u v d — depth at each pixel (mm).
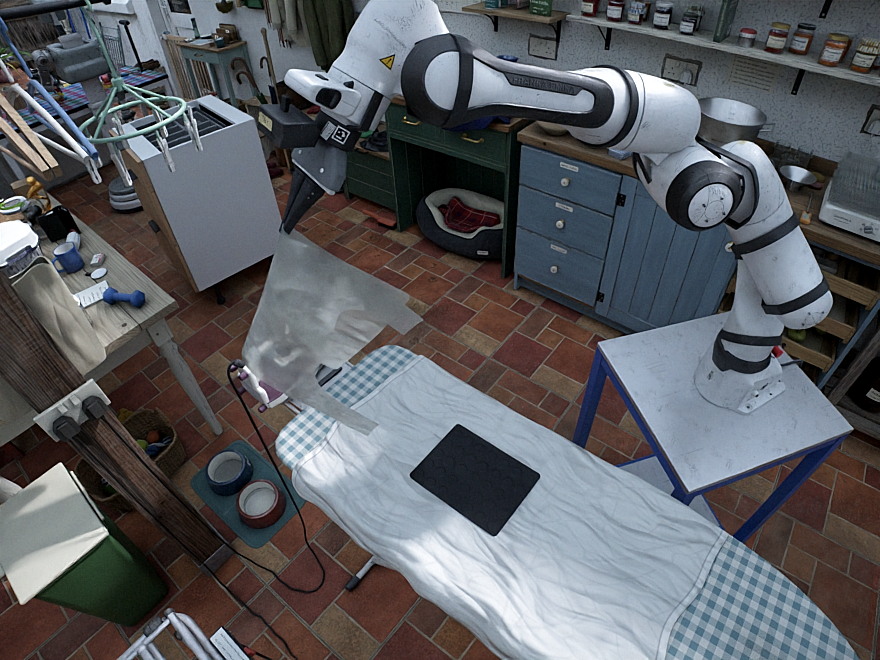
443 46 507
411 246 3061
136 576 1430
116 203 3440
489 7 2220
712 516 1466
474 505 905
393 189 2961
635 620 750
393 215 3319
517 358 2393
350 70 575
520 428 1025
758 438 1004
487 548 849
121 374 2349
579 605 773
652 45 2054
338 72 580
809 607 744
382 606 1595
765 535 1716
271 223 2666
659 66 2090
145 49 4921
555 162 2101
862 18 1546
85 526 1262
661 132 640
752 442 998
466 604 779
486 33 2515
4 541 1225
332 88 560
